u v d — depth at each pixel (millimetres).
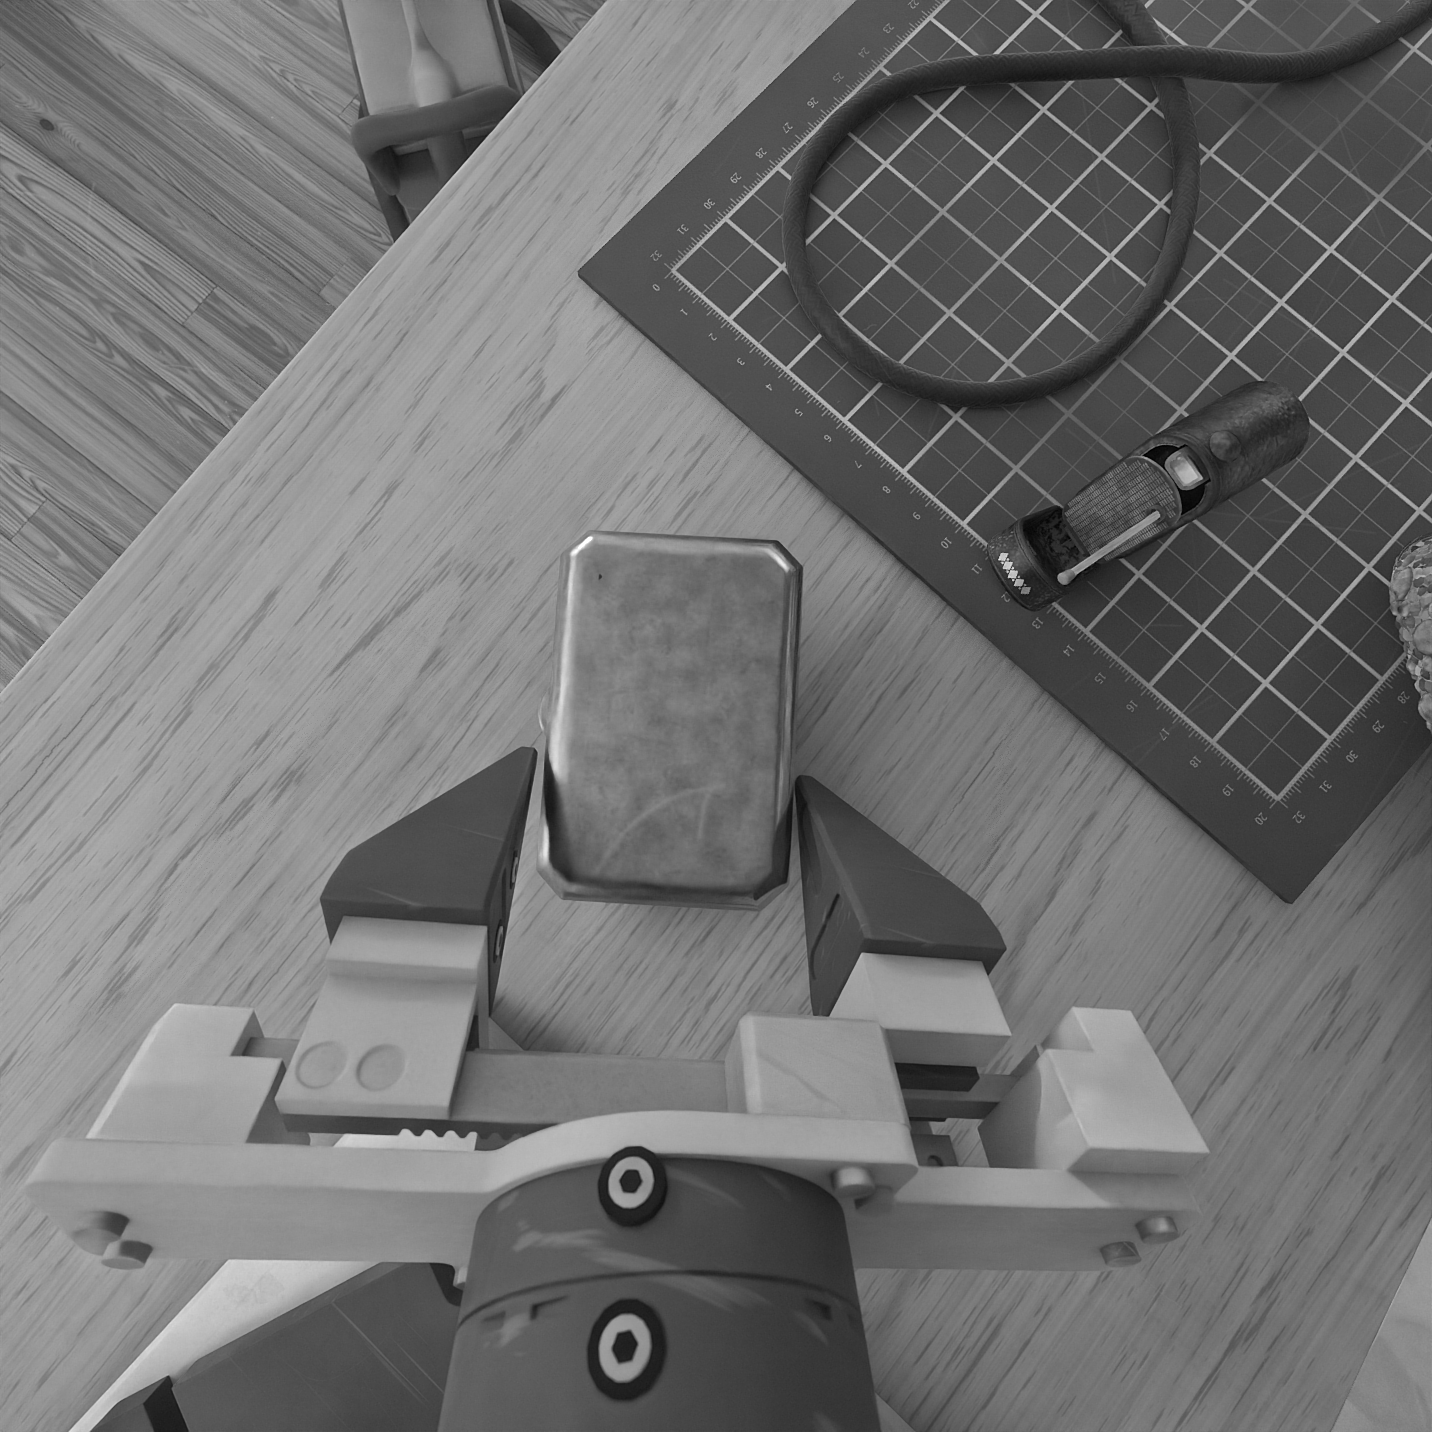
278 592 229
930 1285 208
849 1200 100
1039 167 237
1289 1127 211
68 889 221
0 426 1163
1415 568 205
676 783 161
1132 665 221
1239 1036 214
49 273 1187
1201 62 226
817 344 232
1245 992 215
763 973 216
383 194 1127
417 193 921
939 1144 131
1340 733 219
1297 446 183
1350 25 241
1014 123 239
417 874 120
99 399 1166
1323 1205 209
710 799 160
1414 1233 208
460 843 130
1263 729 219
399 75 842
